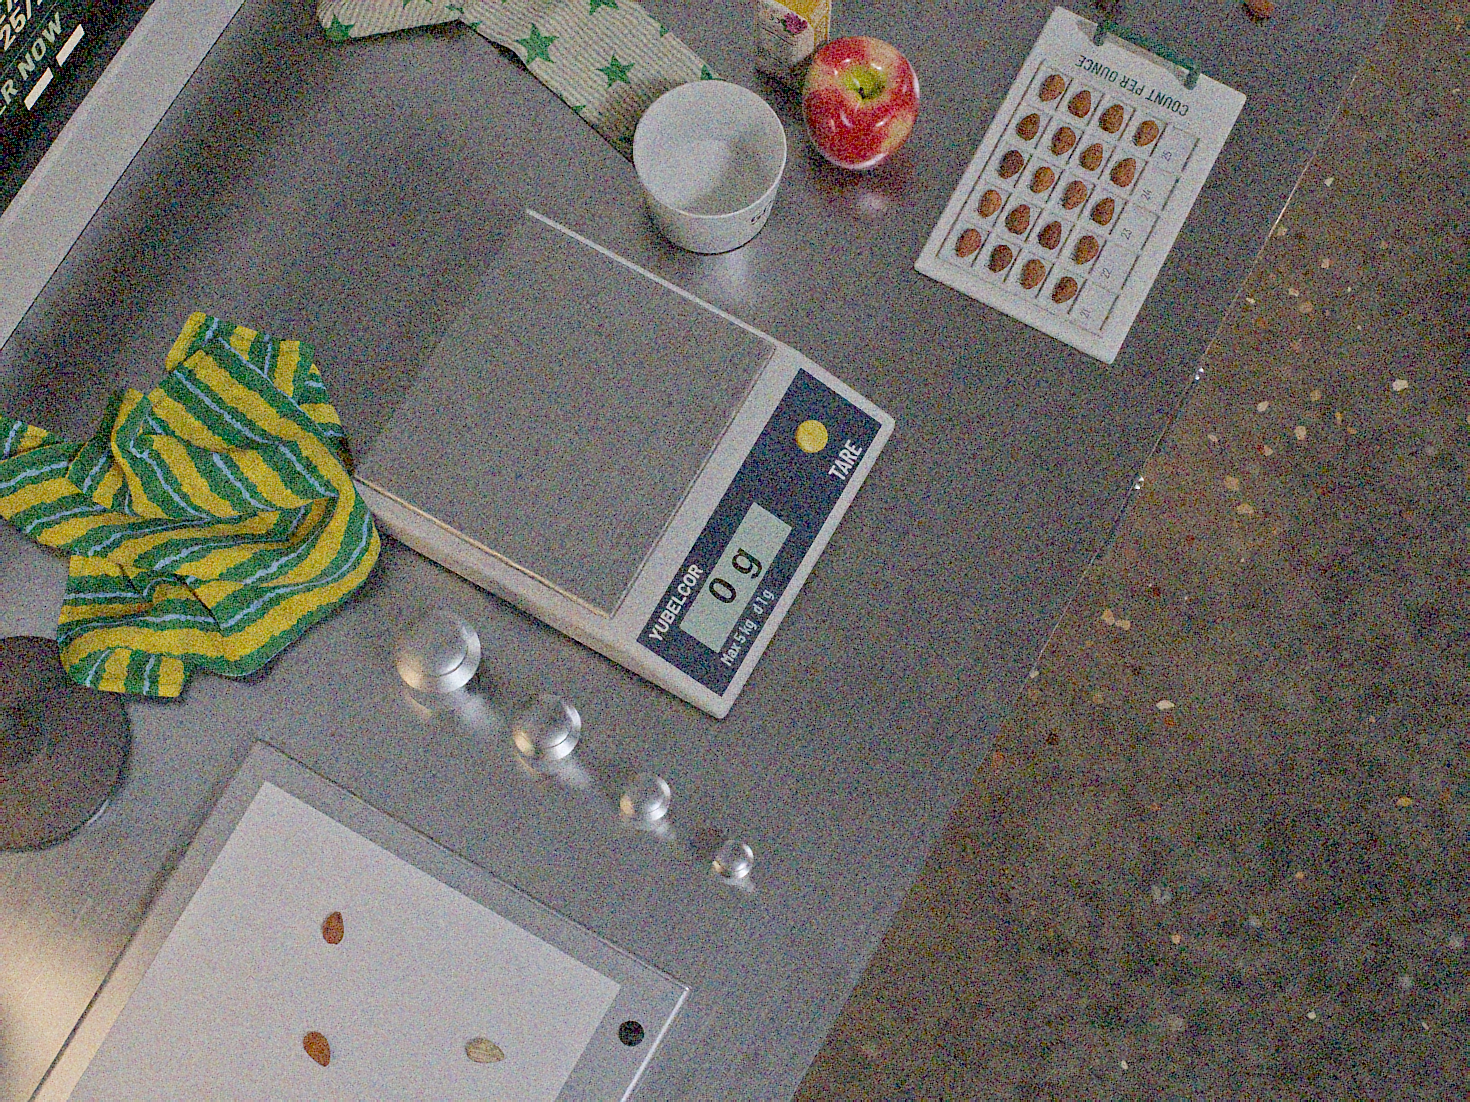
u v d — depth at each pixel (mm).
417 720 1727
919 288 1821
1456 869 2634
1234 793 2653
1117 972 2599
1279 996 2594
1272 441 2762
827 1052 2571
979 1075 2567
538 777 1717
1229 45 1880
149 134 1721
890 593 1758
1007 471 1784
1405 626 2706
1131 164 1835
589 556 1690
